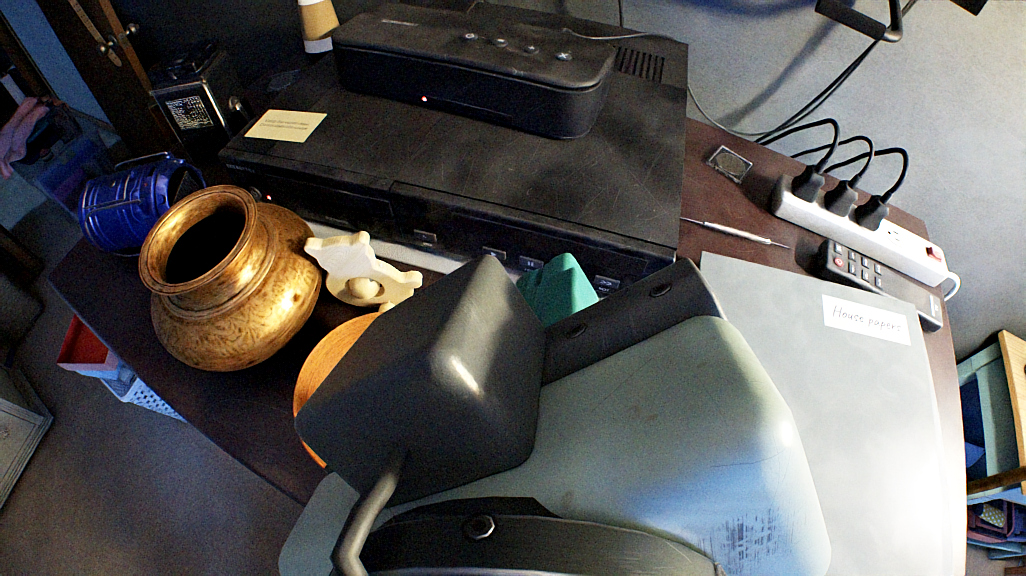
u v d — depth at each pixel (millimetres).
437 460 53
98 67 1070
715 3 561
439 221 331
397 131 353
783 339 331
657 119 405
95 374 806
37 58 1486
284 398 287
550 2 652
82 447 945
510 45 341
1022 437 601
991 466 675
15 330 1031
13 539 685
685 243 420
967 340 856
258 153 325
